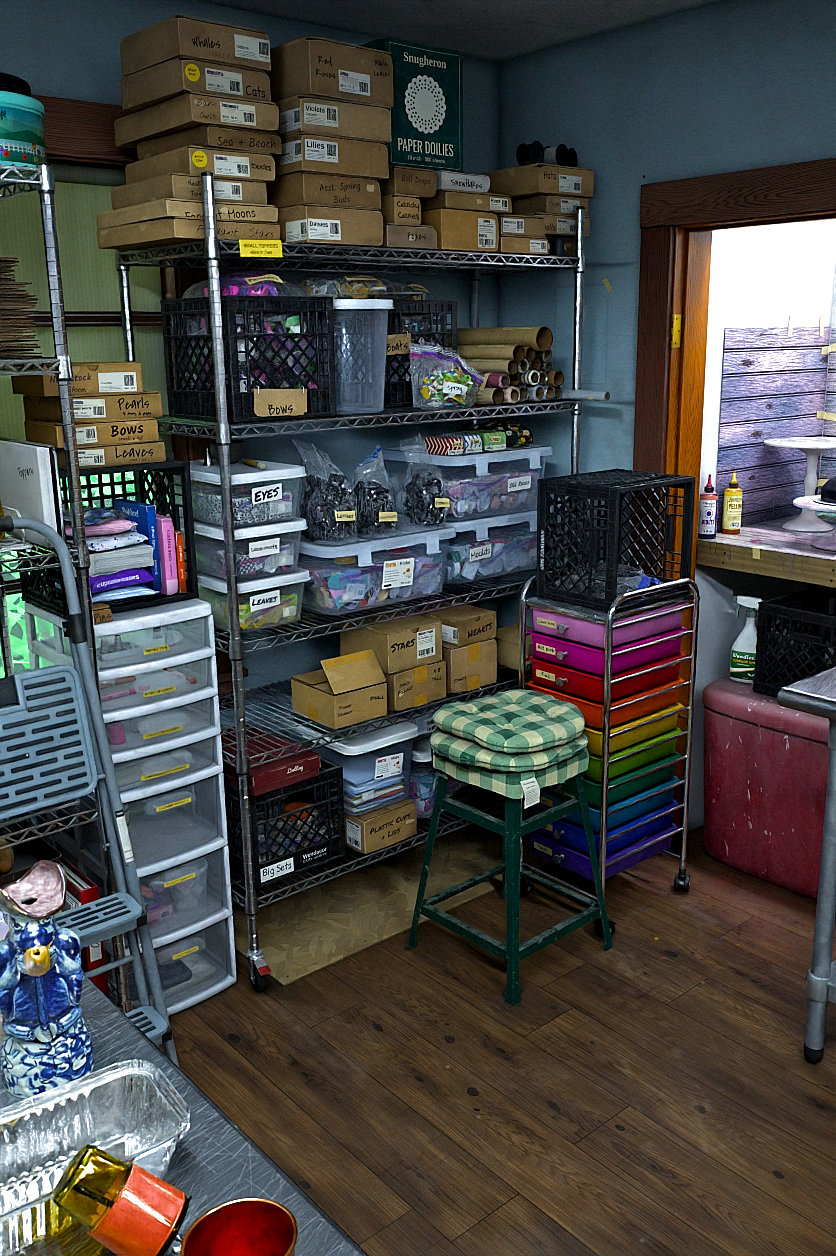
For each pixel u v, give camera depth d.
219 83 2.335
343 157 2.536
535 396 3.096
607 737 2.888
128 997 2.492
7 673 2.683
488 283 3.535
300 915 3.173
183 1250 0.742
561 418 3.458
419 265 3.021
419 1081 2.467
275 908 3.214
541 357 3.096
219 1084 2.468
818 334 3.626
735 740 3.301
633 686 2.973
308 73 2.435
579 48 3.156
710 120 2.881
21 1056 1.037
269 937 3.059
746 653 3.376
